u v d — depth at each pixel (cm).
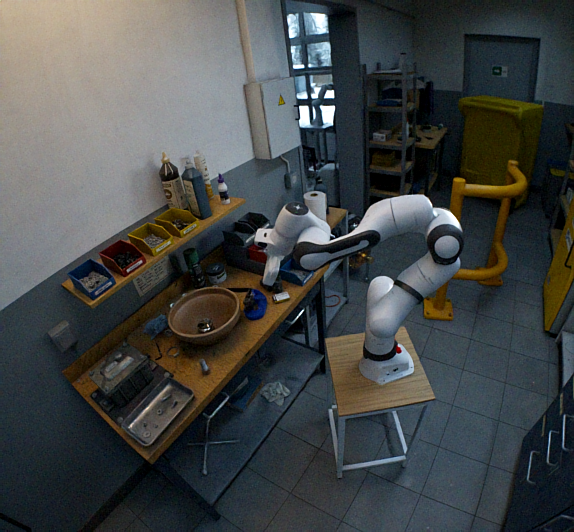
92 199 111.0
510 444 149.2
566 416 93.1
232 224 165.1
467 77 378.1
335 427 180.3
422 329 231.6
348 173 328.6
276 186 206.2
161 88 120.9
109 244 121.9
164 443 94.0
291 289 148.9
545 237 304.3
